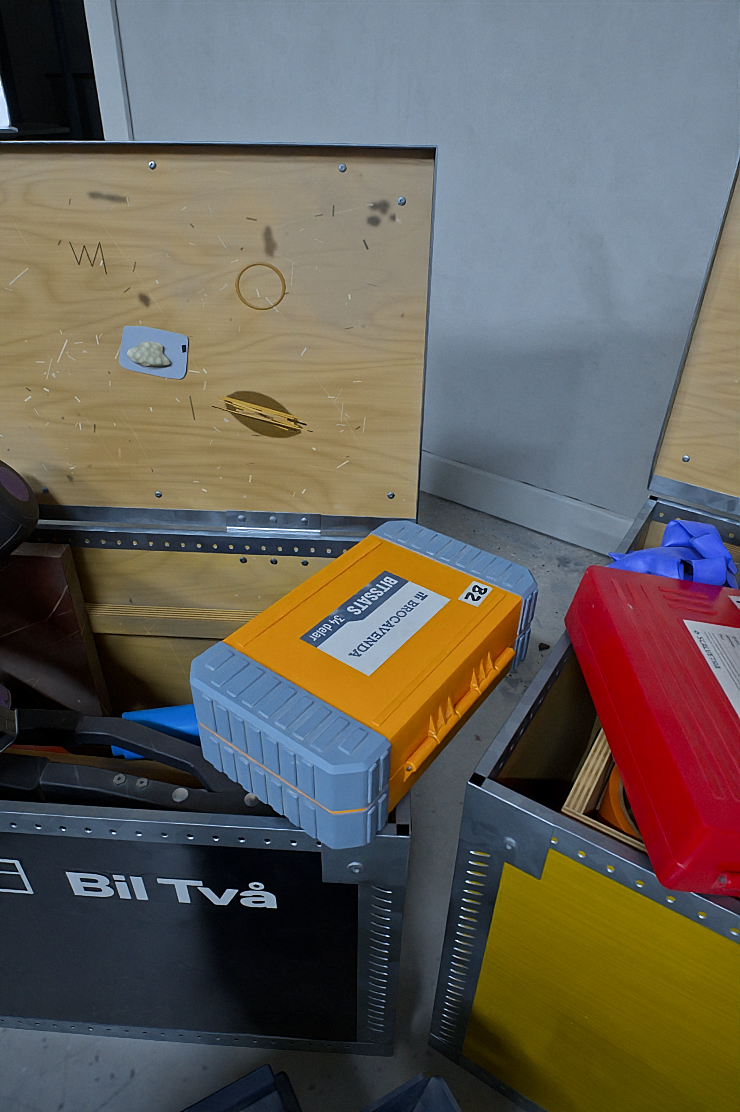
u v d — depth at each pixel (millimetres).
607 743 358
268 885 363
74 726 450
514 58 769
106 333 489
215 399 505
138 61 1067
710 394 498
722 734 295
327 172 440
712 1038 314
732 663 339
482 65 791
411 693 330
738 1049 308
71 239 463
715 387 495
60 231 461
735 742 293
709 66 672
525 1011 391
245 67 967
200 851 349
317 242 458
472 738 708
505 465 1018
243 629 365
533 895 336
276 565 555
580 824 303
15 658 579
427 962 527
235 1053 475
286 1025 456
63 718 455
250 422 511
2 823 344
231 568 559
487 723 724
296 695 326
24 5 3127
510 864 332
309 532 544
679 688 316
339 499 534
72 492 541
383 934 385
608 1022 352
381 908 370
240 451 521
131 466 530
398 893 360
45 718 454
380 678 337
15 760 425
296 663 345
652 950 308
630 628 348
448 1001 434
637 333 828
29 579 533
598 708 349
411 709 321
